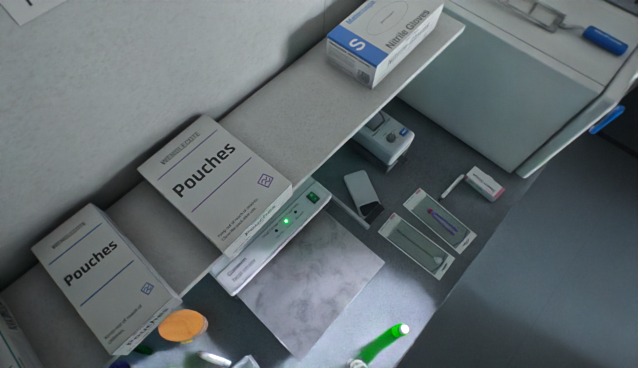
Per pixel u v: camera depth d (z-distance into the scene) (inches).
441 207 45.56
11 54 14.60
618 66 34.04
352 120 27.52
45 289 22.09
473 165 48.28
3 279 21.96
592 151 91.33
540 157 41.92
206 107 25.89
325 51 30.58
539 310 74.80
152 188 25.04
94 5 15.77
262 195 22.67
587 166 89.47
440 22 32.09
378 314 40.13
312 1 27.22
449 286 41.45
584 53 34.75
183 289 22.10
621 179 87.92
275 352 38.46
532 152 42.25
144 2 17.39
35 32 14.74
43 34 15.01
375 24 28.21
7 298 21.86
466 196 46.32
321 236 41.92
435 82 45.48
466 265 42.49
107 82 18.66
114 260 20.88
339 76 29.40
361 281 39.71
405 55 30.10
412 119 51.50
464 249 43.32
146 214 24.21
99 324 19.39
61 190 20.92
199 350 38.54
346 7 31.37
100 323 19.41
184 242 23.38
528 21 36.62
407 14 28.69
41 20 14.62
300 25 28.03
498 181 47.25
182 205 22.37
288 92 28.68
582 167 89.35
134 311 19.67
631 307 75.08
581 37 35.66
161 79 21.19
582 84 33.17
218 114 27.48
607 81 33.25
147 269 20.66
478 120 44.73
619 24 36.45
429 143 49.76
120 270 20.63
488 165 48.28
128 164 23.67
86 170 21.35
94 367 20.25
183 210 22.22
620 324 73.65
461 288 76.71
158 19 18.53
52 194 20.62
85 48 16.68
